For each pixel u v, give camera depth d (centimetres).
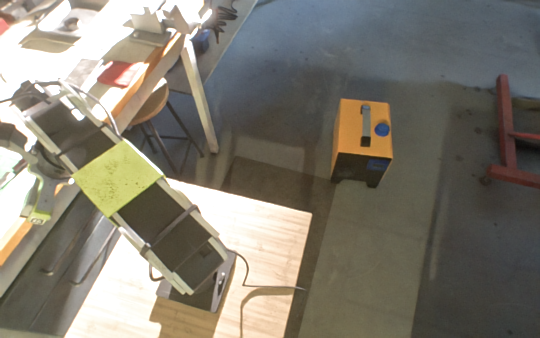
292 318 140.5
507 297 144.6
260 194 173.7
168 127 200.3
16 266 74.7
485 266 152.1
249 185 176.8
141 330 64.7
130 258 72.6
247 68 228.8
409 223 164.1
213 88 218.4
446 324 138.9
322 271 151.7
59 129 37.5
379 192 173.9
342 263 153.6
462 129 196.7
